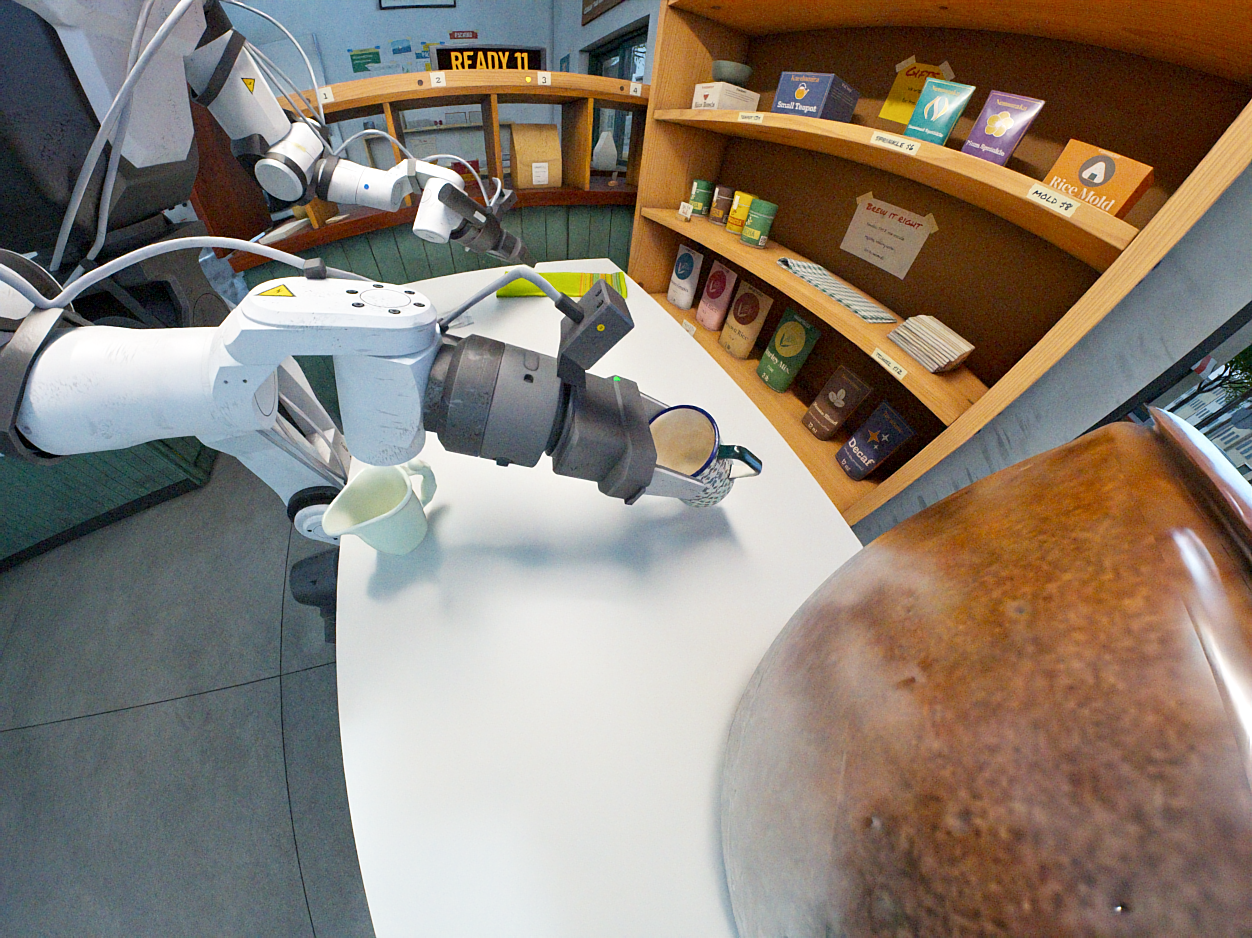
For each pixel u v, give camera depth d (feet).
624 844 0.657
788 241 2.602
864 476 2.320
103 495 2.561
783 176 2.301
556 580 1.139
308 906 1.257
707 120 1.816
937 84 0.806
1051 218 0.571
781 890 0.217
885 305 2.011
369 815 0.620
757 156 2.422
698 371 1.963
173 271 0.514
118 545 2.750
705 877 0.595
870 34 1.023
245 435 0.909
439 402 0.593
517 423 0.626
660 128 2.387
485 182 3.501
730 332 3.210
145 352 0.271
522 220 3.138
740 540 1.280
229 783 1.680
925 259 1.583
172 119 0.306
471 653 0.962
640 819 0.702
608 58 4.003
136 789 1.271
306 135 0.888
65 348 0.181
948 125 0.889
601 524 1.286
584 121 2.426
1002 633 0.175
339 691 0.821
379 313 0.456
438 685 0.888
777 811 0.293
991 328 1.352
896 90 1.141
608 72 4.241
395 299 0.509
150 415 0.297
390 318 0.464
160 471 2.983
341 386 0.531
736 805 0.395
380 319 0.454
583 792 0.743
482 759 0.774
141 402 0.279
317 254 2.447
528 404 0.620
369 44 3.426
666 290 4.192
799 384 3.135
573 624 1.051
